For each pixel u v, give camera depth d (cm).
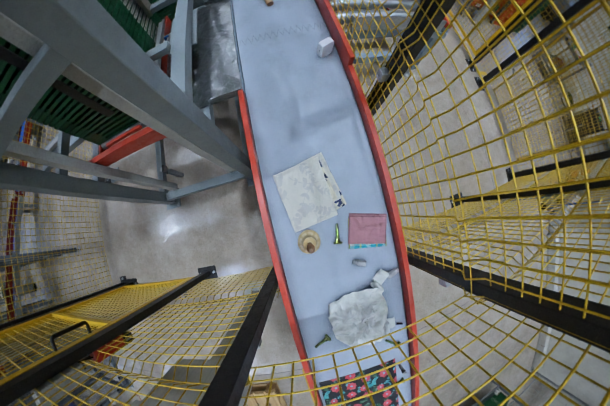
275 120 75.3
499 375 142.8
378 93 71.9
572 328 9.4
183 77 55.7
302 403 148.7
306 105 75.8
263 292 82.2
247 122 70.7
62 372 21.0
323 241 71.6
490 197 119.0
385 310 68.2
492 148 170.1
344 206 72.6
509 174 165.1
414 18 37.0
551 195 60.8
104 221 164.1
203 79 77.0
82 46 16.5
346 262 70.9
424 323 155.7
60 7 8.5
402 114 172.3
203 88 76.6
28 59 15.1
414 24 38.4
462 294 157.4
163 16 101.8
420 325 155.6
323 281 70.4
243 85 77.2
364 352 67.6
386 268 70.6
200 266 161.2
